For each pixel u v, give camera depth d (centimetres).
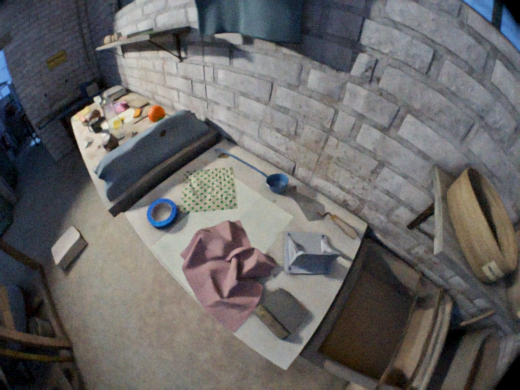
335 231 62.2
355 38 30.9
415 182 42.3
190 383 70.2
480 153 21.7
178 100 98.3
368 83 36.9
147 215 60.1
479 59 10.7
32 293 74.7
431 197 39.9
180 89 90.6
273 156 78.3
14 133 208.7
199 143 85.0
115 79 153.5
